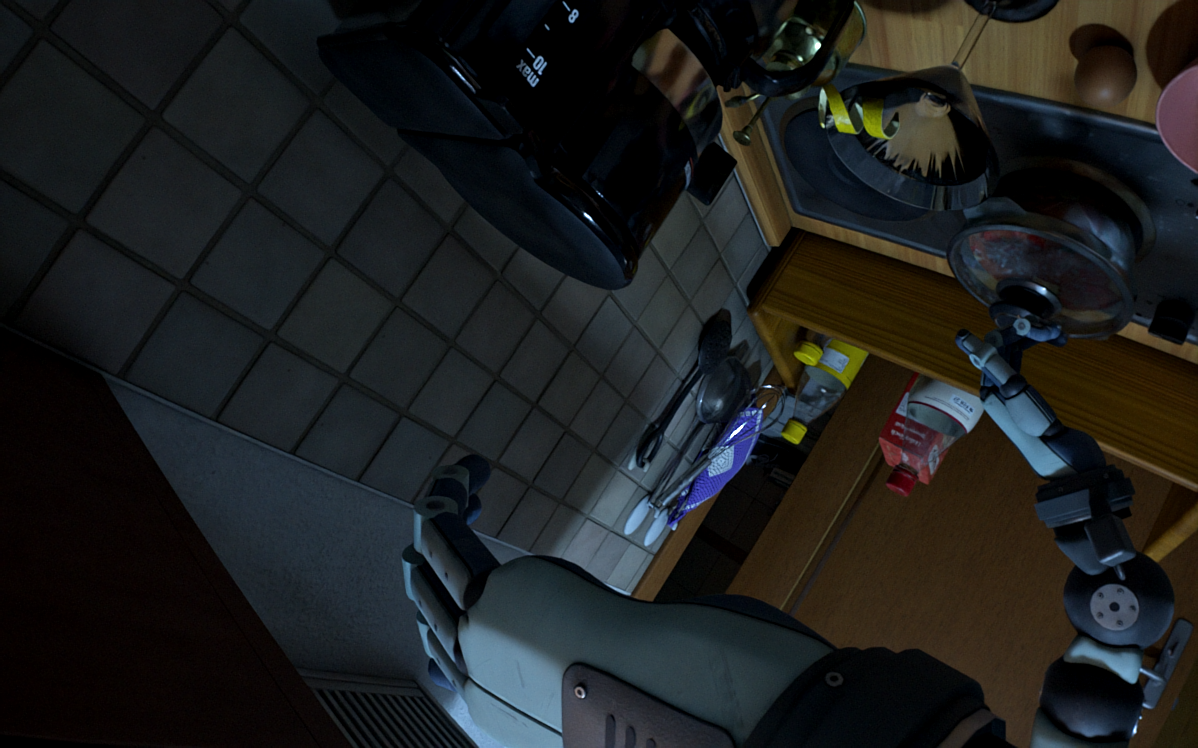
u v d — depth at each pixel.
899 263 0.895
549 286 0.698
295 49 0.437
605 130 0.399
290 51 0.435
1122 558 0.368
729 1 0.438
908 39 0.563
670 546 1.132
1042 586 1.598
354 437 0.596
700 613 0.145
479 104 0.338
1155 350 0.710
